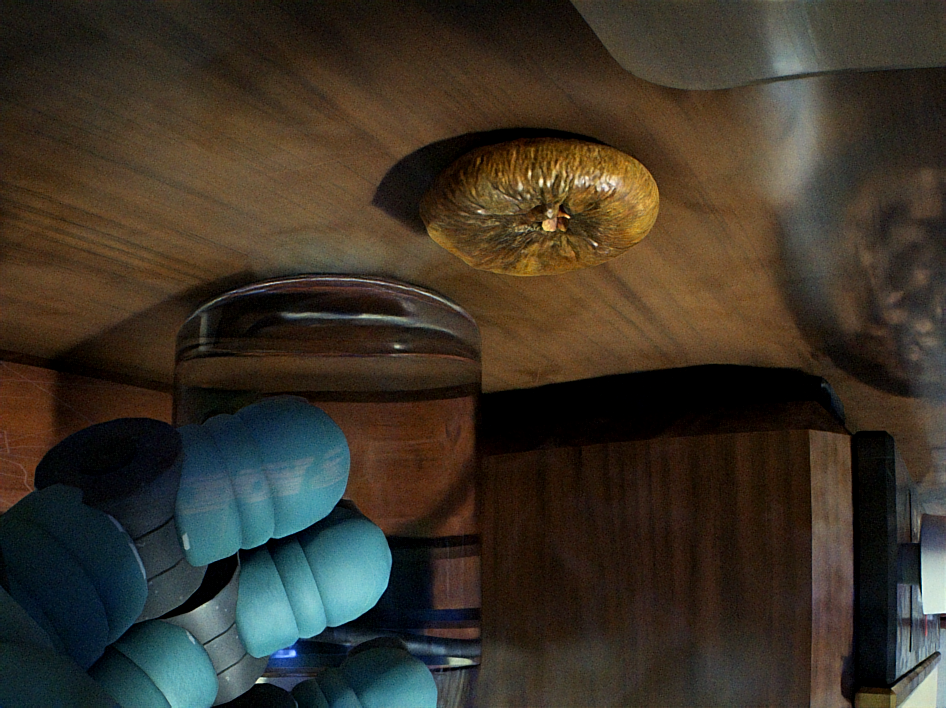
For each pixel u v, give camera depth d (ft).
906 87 0.349
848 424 1.188
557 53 0.358
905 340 0.783
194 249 0.589
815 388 0.951
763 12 0.251
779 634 0.915
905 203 0.489
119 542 0.214
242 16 0.309
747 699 0.942
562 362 0.953
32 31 0.283
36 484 0.214
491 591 1.107
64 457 0.223
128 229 0.535
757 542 0.918
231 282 0.667
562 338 0.863
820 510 0.884
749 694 0.940
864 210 0.511
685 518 0.960
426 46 0.351
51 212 0.484
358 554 0.302
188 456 0.229
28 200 0.459
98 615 0.212
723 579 0.944
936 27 0.238
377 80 0.381
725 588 0.943
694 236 0.590
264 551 0.295
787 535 0.899
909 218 0.511
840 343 0.819
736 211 0.539
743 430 0.915
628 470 0.991
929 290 0.640
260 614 0.293
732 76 0.302
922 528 0.905
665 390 1.066
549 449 1.043
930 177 0.445
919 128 0.389
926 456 1.367
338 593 0.303
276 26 0.321
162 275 0.633
